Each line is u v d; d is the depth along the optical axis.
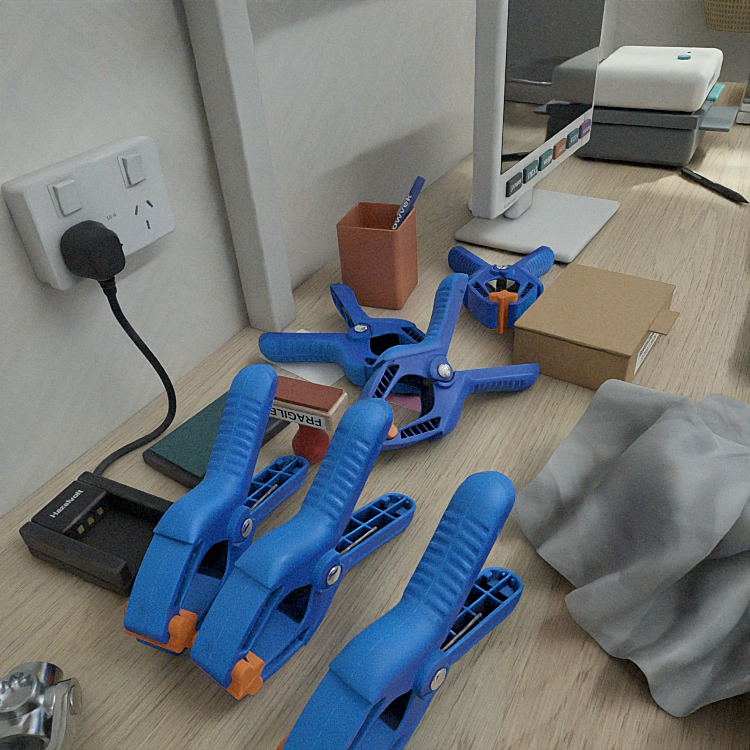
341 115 0.745
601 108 0.992
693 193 0.888
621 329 0.551
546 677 0.360
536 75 0.679
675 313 0.568
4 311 0.453
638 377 0.570
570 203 0.853
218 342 0.656
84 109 0.468
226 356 0.639
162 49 0.513
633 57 0.986
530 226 0.803
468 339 0.636
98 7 0.458
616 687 0.353
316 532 0.360
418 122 0.909
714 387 0.552
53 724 0.328
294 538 0.351
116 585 0.415
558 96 0.747
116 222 0.484
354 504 0.375
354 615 0.399
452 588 0.313
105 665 0.383
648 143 0.955
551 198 0.870
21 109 0.429
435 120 0.953
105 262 0.454
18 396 0.478
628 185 0.926
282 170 0.678
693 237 0.781
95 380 0.535
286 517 0.466
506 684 0.358
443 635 0.315
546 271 0.723
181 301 0.598
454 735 0.338
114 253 0.459
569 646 0.374
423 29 0.858
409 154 0.909
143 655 0.387
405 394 0.571
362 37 0.743
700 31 1.651
